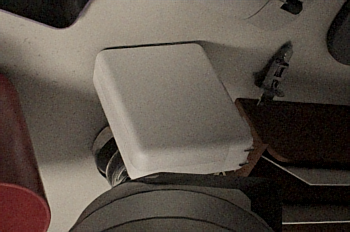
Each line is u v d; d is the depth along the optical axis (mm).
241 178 223
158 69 441
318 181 482
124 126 403
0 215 431
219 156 409
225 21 469
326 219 524
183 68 446
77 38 437
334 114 566
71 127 493
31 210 417
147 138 395
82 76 461
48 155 506
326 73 546
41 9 396
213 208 192
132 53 447
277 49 507
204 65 452
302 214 524
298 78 539
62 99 470
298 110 550
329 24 506
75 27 430
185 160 401
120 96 416
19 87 449
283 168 498
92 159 525
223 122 417
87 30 435
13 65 435
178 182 234
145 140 394
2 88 420
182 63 449
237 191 249
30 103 463
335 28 500
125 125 403
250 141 412
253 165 513
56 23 407
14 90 436
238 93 527
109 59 439
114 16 434
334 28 501
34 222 412
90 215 202
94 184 548
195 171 412
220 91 437
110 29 440
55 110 475
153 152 390
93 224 192
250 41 491
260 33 489
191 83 437
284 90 543
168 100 422
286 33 498
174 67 445
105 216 193
